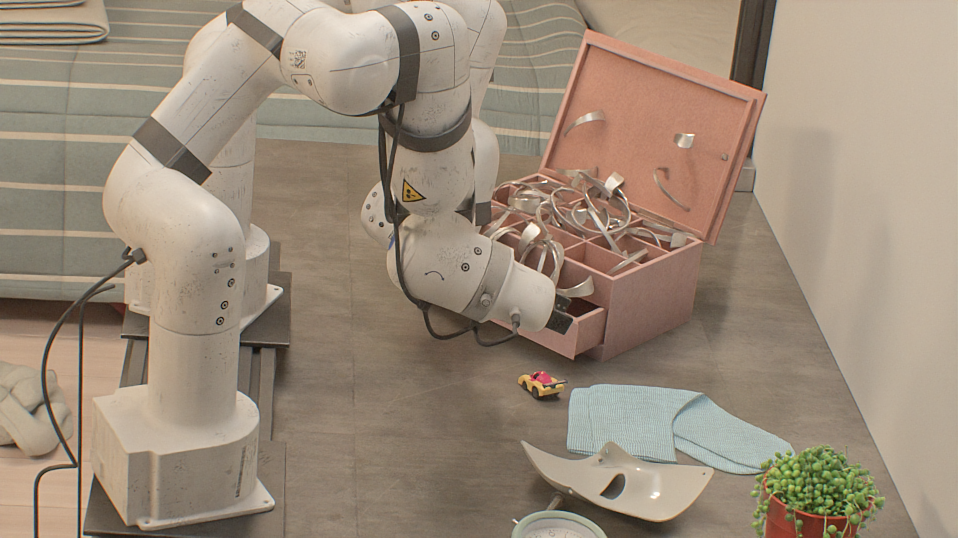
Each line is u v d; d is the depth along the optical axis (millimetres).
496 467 2006
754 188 2735
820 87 2425
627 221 2305
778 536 1838
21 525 3116
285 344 2103
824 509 1798
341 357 2187
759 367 2261
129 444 1739
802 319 2387
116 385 3556
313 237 2466
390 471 1979
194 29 3872
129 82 3558
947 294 1922
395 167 1833
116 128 3515
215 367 1744
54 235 3576
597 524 1926
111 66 3608
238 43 1791
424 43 1751
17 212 3549
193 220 1693
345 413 2076
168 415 1761
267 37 1765
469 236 1896
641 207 2372
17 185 3530
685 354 2274
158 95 3546
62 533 3108
